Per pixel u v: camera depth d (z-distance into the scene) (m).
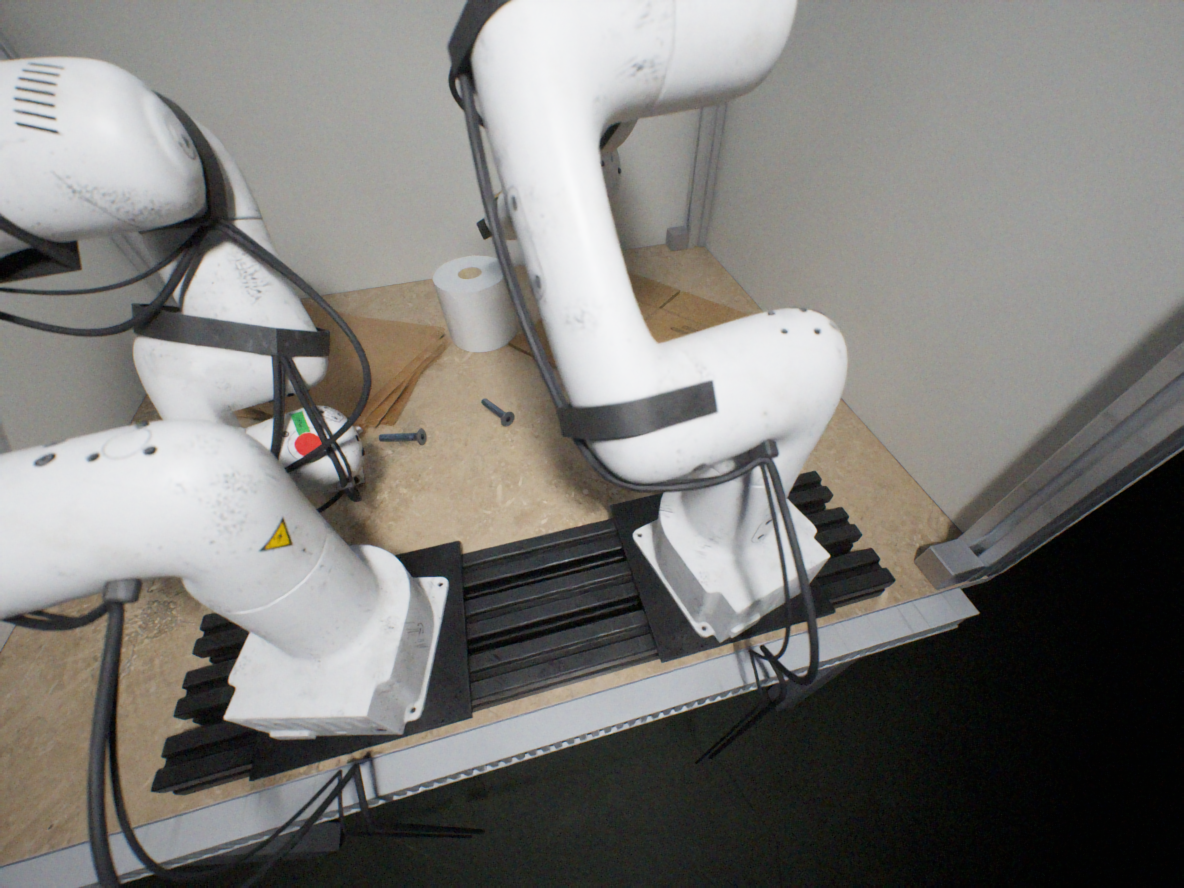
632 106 0.237
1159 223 0.331
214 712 0.424
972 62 0.426
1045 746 0.999
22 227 0.244
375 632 0.362
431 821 0.945
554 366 0.755
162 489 0.212
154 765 0.412
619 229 0.983
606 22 0.199
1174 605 1.189
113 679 0.213
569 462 0.628
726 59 0.233
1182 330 0.331
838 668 0.788
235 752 0.383
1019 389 0.446
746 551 0.395
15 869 0.371
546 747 0.430
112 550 0.211
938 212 0.488
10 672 0.468
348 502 0.595
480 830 0.634
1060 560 1.278
